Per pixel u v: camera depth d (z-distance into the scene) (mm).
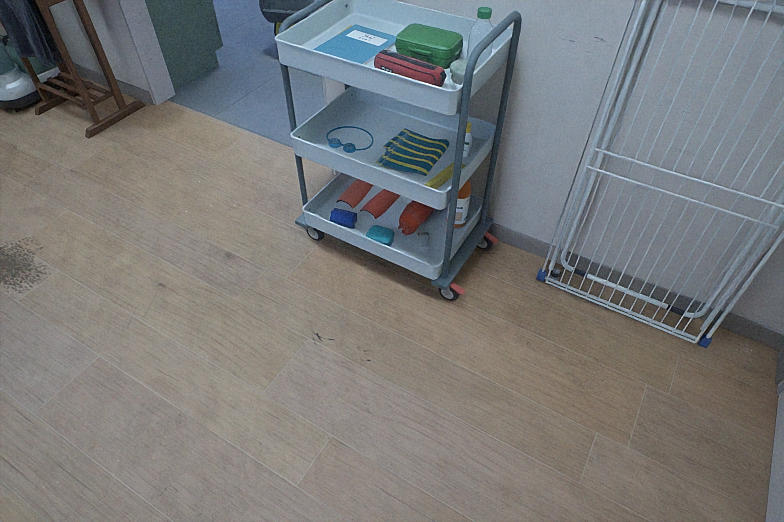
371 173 1520
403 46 1404
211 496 1353
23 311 1757
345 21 1609
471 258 1924
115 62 2586
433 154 1616
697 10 1173
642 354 1645
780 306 1567
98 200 2142
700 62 1266
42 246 1964
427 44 1371
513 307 1771
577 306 1774
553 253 1887
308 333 1698
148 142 2419
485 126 1663
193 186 2203
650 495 1356
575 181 1659
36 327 1713
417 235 1833
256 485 1372
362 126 1754
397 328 1712
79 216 2077
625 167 1540
